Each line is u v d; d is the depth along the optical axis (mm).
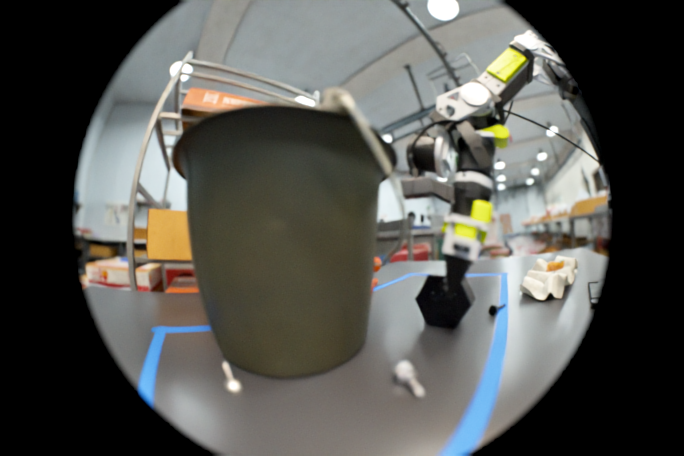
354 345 171
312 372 137
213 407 65
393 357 164
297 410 87
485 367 100
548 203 7886
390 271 728
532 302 175
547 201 7836
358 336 178
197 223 132
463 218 167
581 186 2729
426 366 135
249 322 125
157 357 90
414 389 99
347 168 159
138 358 67
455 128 212
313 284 140
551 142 3588
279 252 130
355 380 130
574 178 3251
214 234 126
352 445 52
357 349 178
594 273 101
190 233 143
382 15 1593
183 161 146
